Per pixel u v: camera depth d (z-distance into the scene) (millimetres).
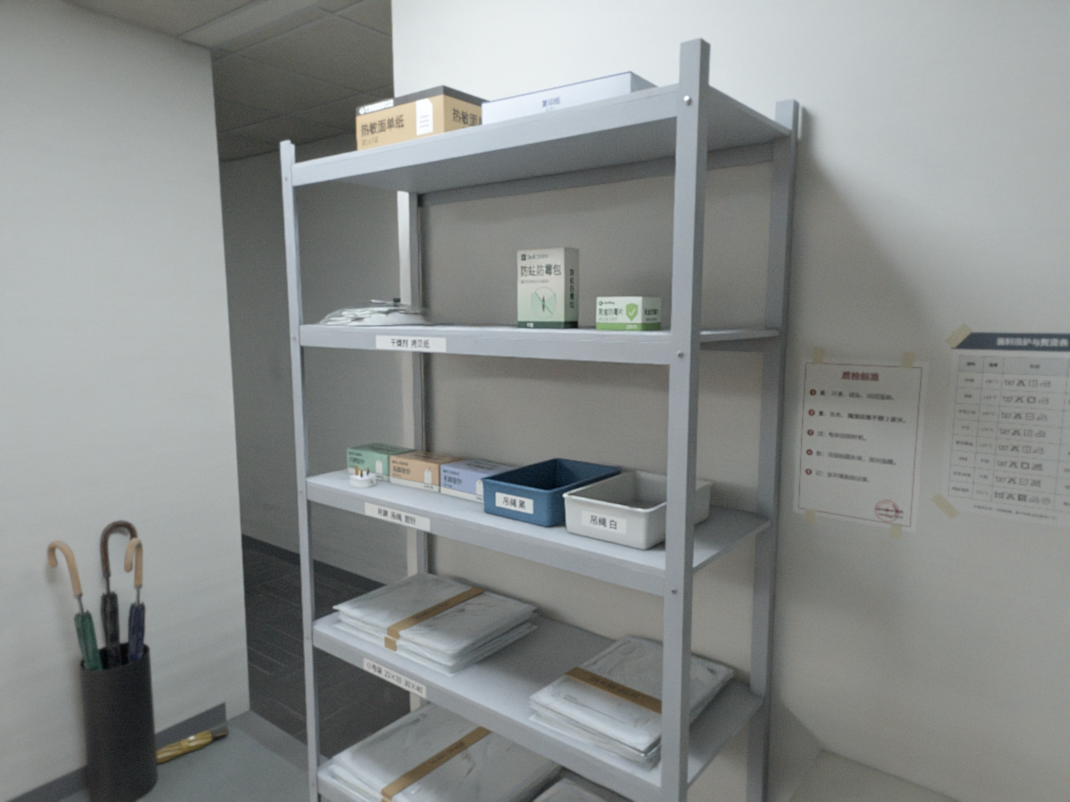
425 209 1902
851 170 1251
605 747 1248
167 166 2546
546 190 1640
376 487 1613
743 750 1498
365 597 1788
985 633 1202
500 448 1828
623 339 1106
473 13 1731
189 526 2714
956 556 1215
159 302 2561
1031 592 1156
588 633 1692
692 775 1183
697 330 1047
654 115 1034
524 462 1783
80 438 2402
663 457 1539
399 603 1753
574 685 1390
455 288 1866
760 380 1389
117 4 2280
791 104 1266
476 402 1863
